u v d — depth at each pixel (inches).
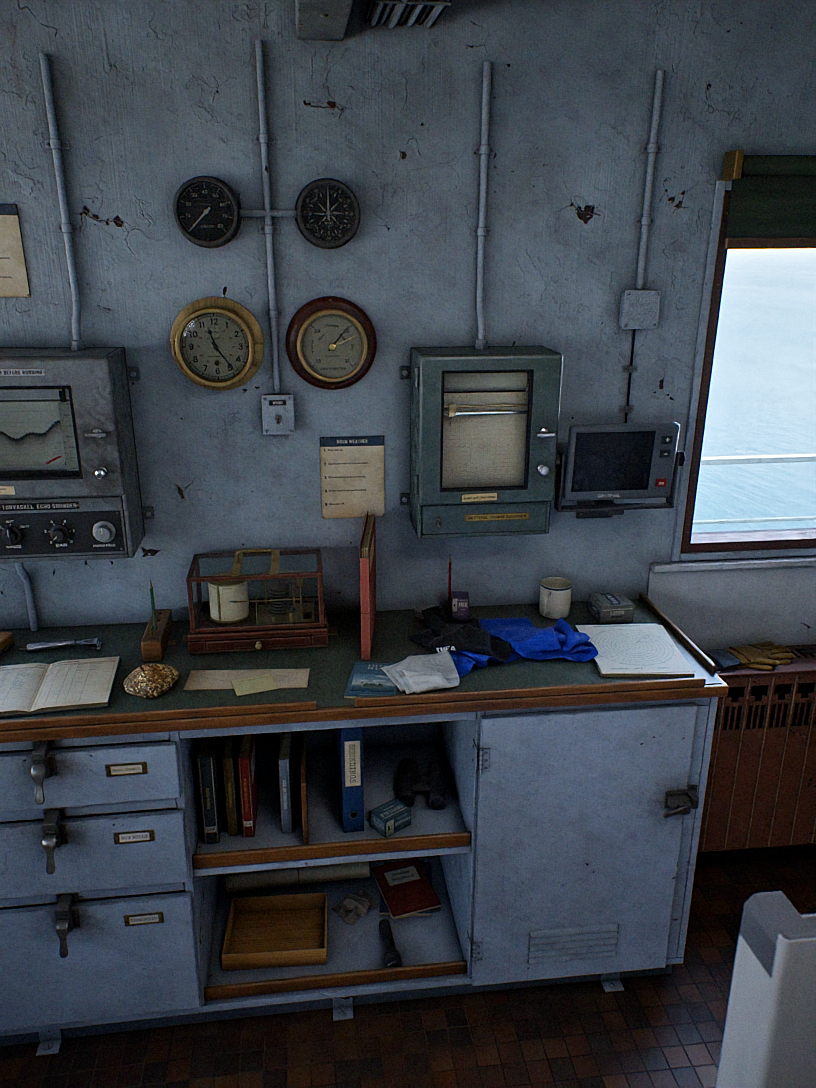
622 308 81.45
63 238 74.21
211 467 82.42
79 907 74.47
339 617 88.00
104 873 73.64
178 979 78.40
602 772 76.80
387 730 94.17
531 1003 86.00
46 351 74.09
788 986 24.96
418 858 99.74
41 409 73.89
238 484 83.32
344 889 94.97
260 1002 81.43
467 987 86.74
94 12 69.15
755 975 26.03
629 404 85.67
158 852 73.64
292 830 81.12
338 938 88.36
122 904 74.93
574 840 78.95
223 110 72.51
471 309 80.57
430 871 96.89
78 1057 80.49
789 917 25.45
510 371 76.04
